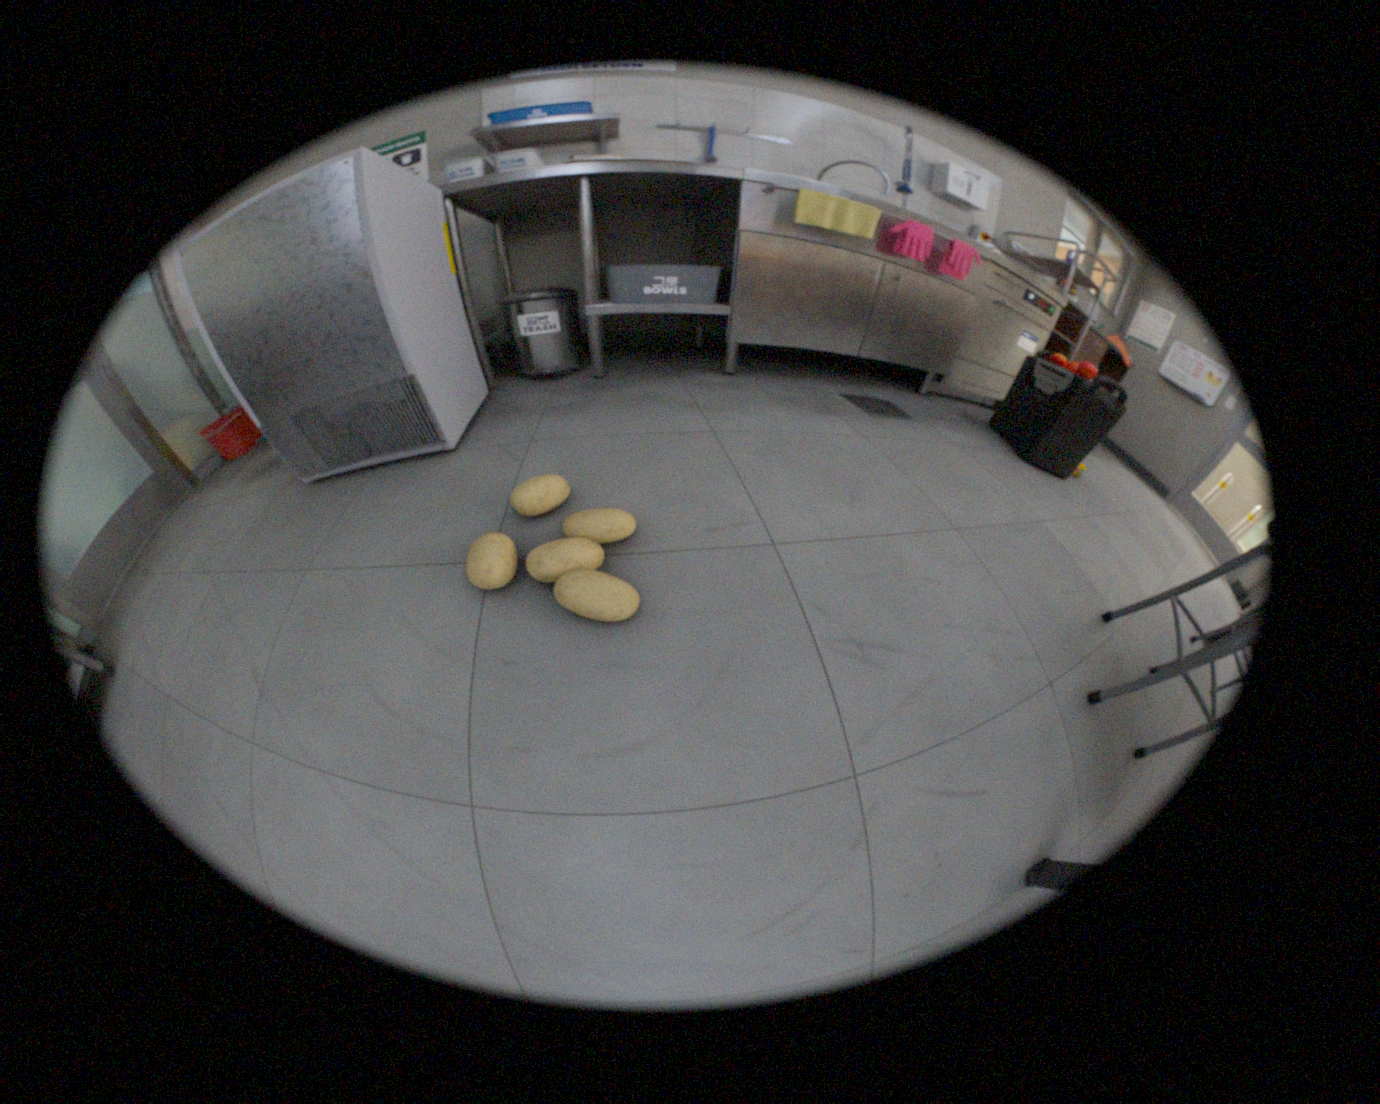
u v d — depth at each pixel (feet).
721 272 2.519
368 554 1.510
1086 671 0.833
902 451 2.326
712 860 0.573
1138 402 2.695
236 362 0.904
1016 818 0.400
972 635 1.145
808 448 2.252
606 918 0.358
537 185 1.339
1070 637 1.016
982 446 2.620
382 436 1.960
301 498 1.925
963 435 2.766
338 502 1.858
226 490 2.182
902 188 1.196
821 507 1.779
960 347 2.773
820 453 2.209
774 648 1.190
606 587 1.197
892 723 0.910
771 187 1.219
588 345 4.509
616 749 0.909
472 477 1.991
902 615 1.262
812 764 0.834
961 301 2.115
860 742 0.874
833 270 2.097
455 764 0.808
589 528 1.425
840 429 2.529
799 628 1.249
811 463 2.105
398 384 1.609
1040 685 0.871
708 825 0.687
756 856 0.573
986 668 1.009
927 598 1.318
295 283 0.701
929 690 0.987
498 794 0.743
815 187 1.174
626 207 2.369
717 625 1.271
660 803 0.757
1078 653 0.929
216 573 1.310
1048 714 0.744
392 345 1.362
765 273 2.211
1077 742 0.559
